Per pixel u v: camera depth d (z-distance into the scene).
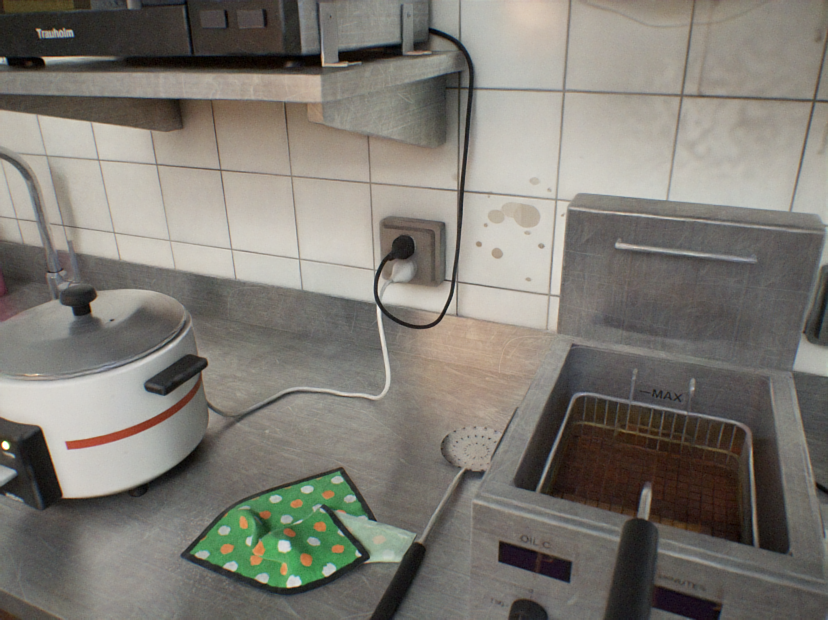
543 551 0.508
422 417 0.957
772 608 0.446
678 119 0.821
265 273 1.196
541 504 0.506
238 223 1.176
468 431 0.913
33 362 0.712
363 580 0.681
